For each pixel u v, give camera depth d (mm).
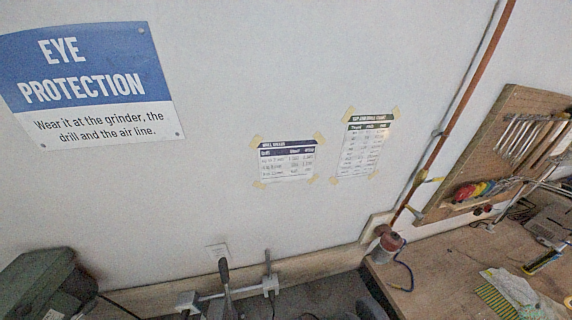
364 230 632
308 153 366
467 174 558
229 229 452
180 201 360
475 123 446
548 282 617
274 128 315
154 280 514
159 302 566
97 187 295
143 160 289
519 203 996
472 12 269
